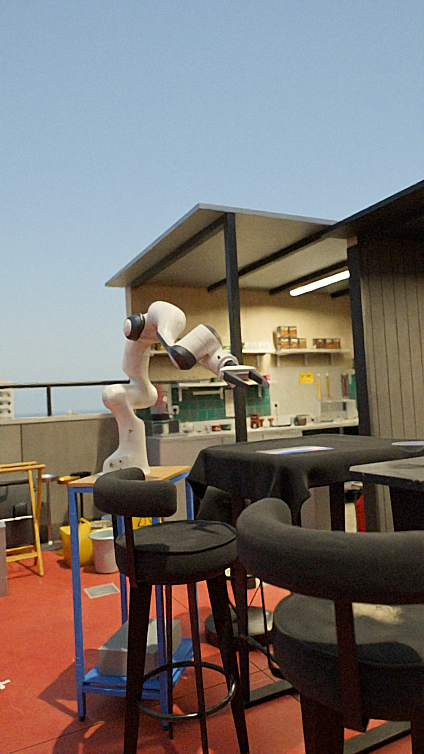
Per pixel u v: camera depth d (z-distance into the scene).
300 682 0.938
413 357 3.982
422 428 3.974
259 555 0.928
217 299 5.794
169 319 1.934
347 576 0.817
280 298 6.172
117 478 1.772
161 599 1.980
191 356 1.765
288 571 0.873
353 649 0.854
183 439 4.848
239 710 1.812
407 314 3.985
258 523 0.979
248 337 5.939
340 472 1.655
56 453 4.913
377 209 3.301
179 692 2.215
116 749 1.870
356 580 0.813
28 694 2.263
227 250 3.480
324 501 4.364
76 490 2.086
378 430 3.777
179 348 1.763
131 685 1.684
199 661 1.589
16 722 2.065
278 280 5.625
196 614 1.604
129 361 2.190
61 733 1.979
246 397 5.872
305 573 0.851
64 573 3.891
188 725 1.986
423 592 0.797
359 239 3.807
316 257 4.764
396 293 3.948
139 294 5.390
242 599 2.091
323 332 6.422
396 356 3.905
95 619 3.020
